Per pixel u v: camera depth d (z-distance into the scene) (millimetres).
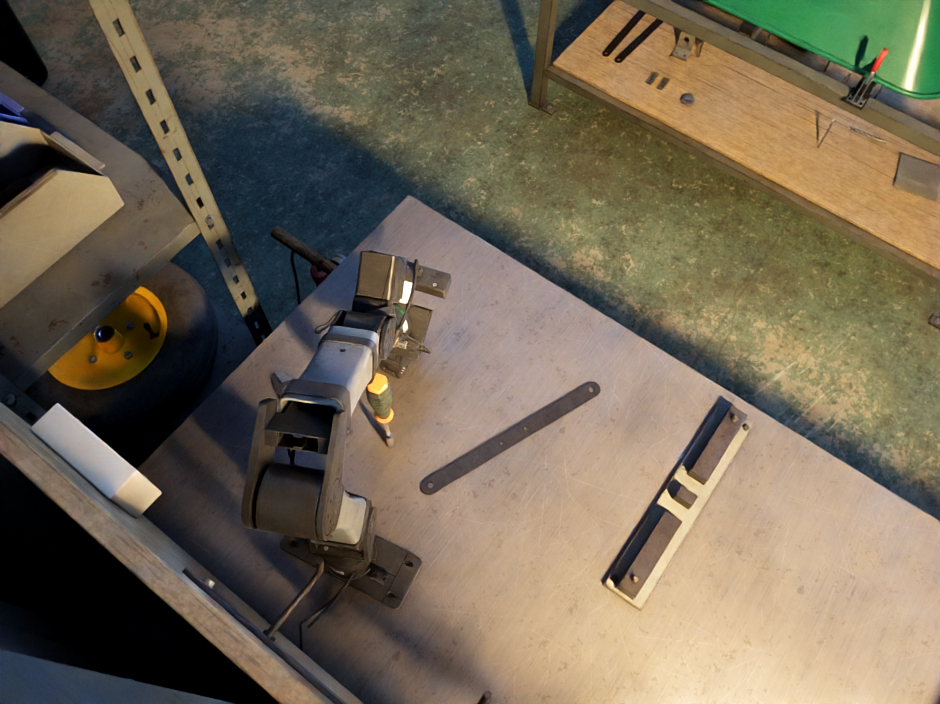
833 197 2251
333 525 750
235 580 1062
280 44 2765
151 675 793
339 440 724
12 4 2841
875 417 2126
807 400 2146
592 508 1122
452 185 2476
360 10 2859
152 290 1472
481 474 1142
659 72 2477
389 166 2508
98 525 547
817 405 2140
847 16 1879
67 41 2753
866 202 2245
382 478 1136
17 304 1032
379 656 1021
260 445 713
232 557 1077
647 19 2595
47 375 1383
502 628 1041
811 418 2121
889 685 1016
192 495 1117
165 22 2808
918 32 1818
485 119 2614
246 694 787
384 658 1020
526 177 2499
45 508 872
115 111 2597
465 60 2746
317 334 1247
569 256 2357
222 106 2617
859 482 1149
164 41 2761
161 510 1106
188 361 1398
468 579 1070
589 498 1129
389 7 2870
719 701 1003
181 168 1019
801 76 1940
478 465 1146
